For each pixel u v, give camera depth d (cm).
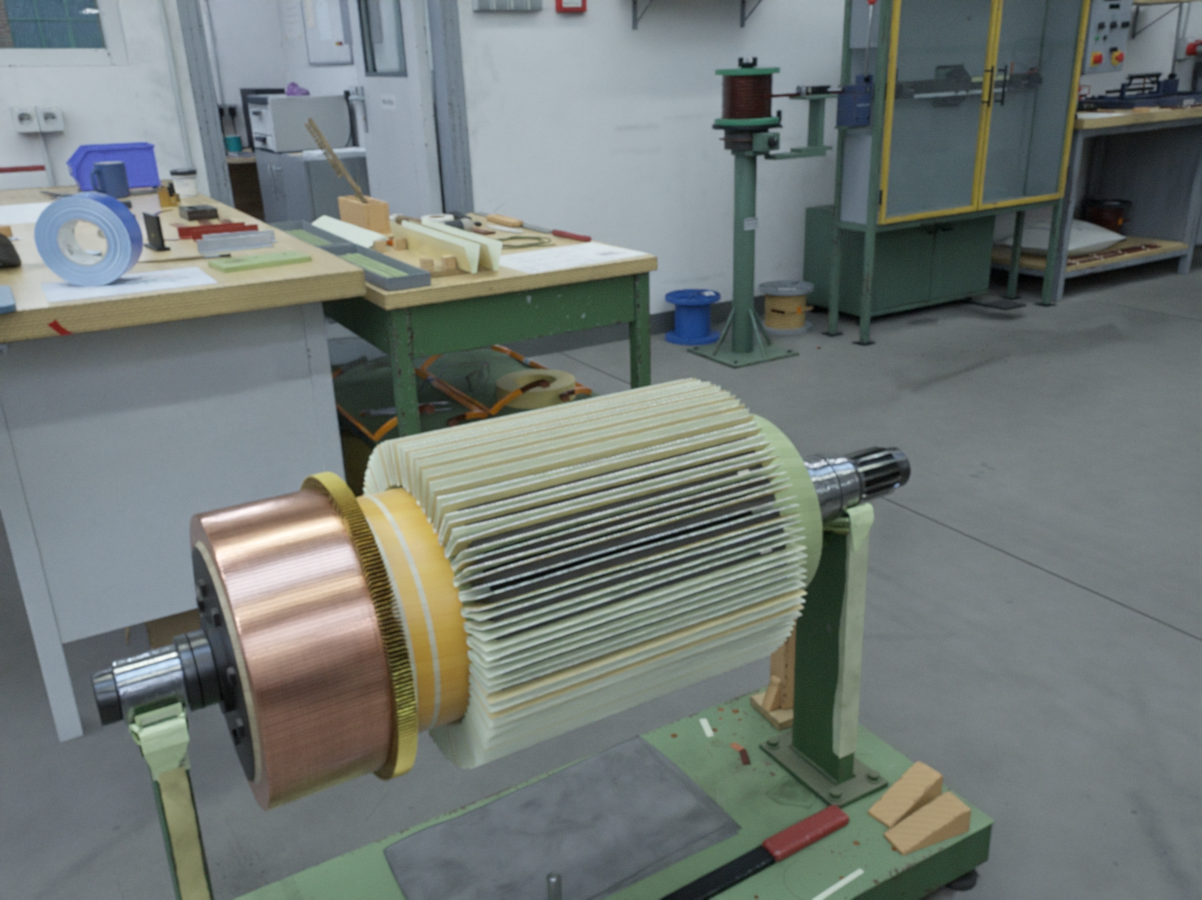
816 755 165.8
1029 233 537.7
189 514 198.6
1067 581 245.4
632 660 114.8
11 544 184.1
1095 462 314.2
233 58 621.8
